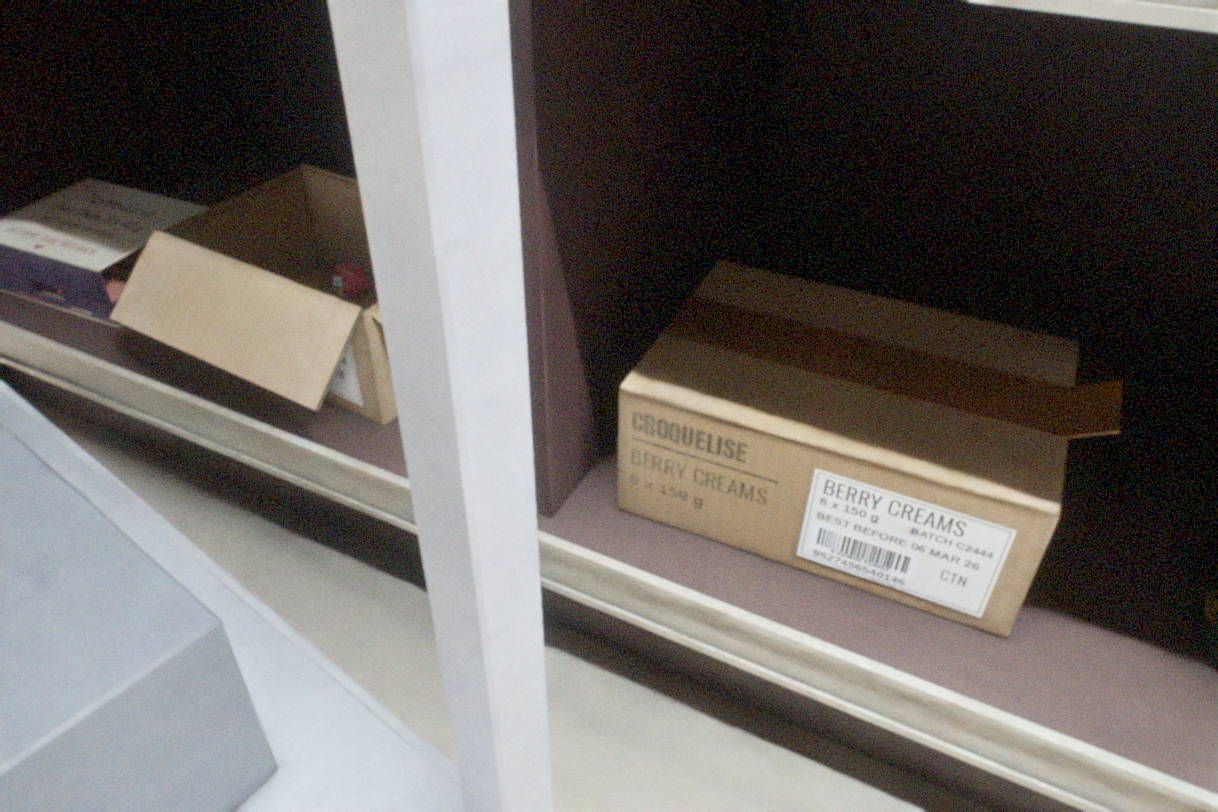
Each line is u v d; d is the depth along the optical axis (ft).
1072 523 1.831
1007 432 1.562
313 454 1.960
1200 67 1.885
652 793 1.791
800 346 1.752
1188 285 2.122
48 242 2.371
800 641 1.567
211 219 2.246
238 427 2.073
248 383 2.182
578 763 1.840
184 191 3.016
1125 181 2.065
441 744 1.871
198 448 2.453
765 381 1.674
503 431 0.773
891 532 1.573
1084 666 1.561
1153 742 1.448
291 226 2.471
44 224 2.451
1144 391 2.183
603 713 1.931
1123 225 2.117
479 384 0.723
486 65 0.596
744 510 1.700
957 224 2.294
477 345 0.702
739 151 2.218
